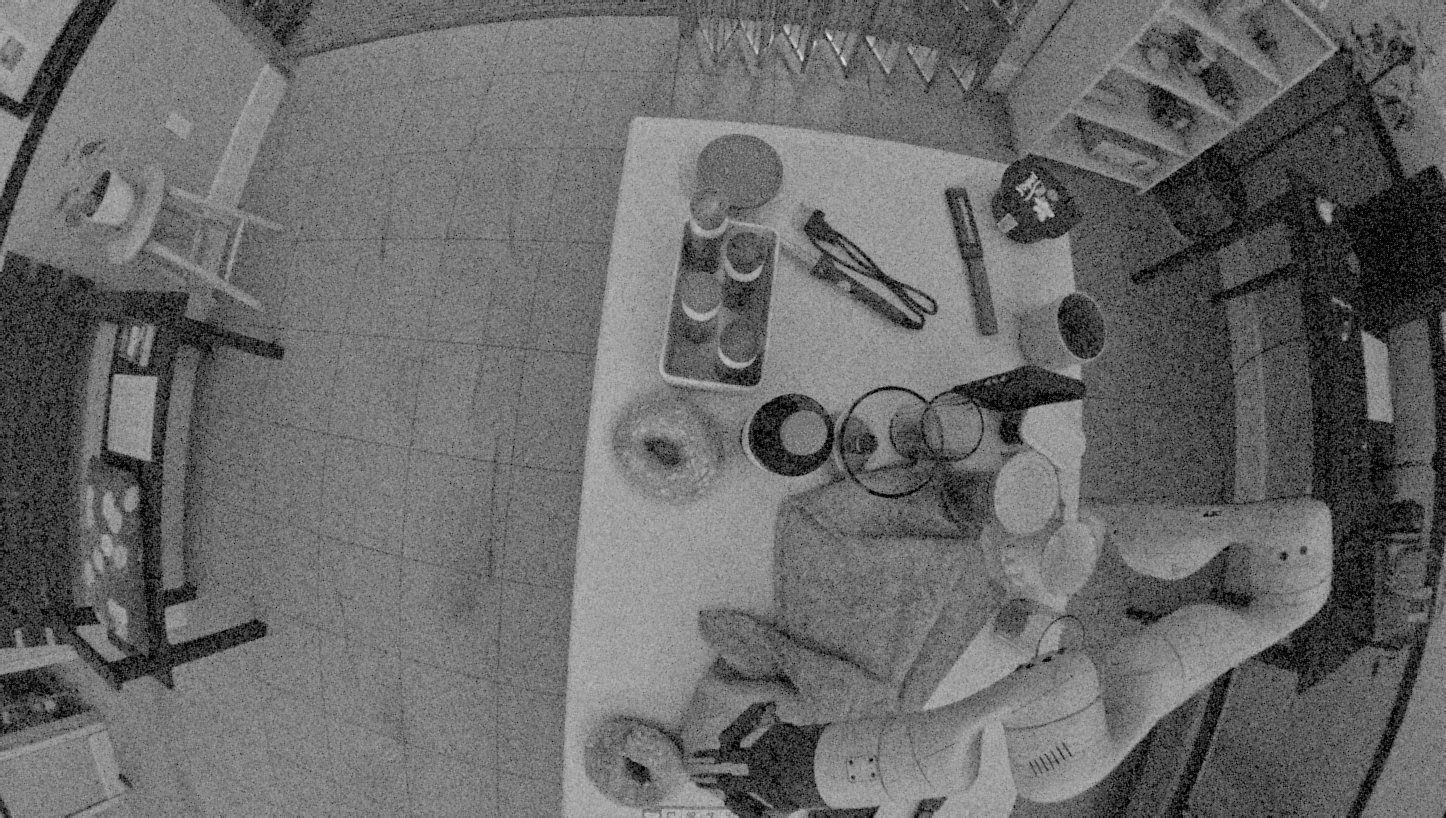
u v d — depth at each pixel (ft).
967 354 1.773
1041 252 1.830
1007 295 1.805
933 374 1.767
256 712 3.789
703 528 1.712
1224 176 3.442
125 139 2.949
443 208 4.626
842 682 1.433
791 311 1.826
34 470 2.083
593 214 4.536
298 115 5.010
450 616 3.978
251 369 4.452
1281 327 3.219
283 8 4.934
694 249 1.678
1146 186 4.185
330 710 3.812
